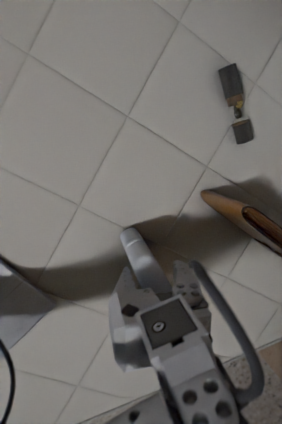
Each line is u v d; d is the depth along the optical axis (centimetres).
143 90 29.3
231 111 32.0
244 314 39.9
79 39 26.8
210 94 30.9
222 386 10.6
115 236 32.5
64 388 36.1
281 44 31.3
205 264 36.2
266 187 35.5
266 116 33.1
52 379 35.4
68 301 33.2
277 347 84.8
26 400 35.3
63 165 29.3
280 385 130.6
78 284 33.0
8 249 30.2
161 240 34.0
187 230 34.4
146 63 28.7
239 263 37.4
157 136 30.8
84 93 28.1
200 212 34.2
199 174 33.0
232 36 29.9
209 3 28.6
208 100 31.1
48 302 31.7
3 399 34.5
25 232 30.1
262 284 39.2
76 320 34.1
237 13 29.4
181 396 10.7
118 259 33.3
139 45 28.1
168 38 28.5
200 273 8.8
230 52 30.3
